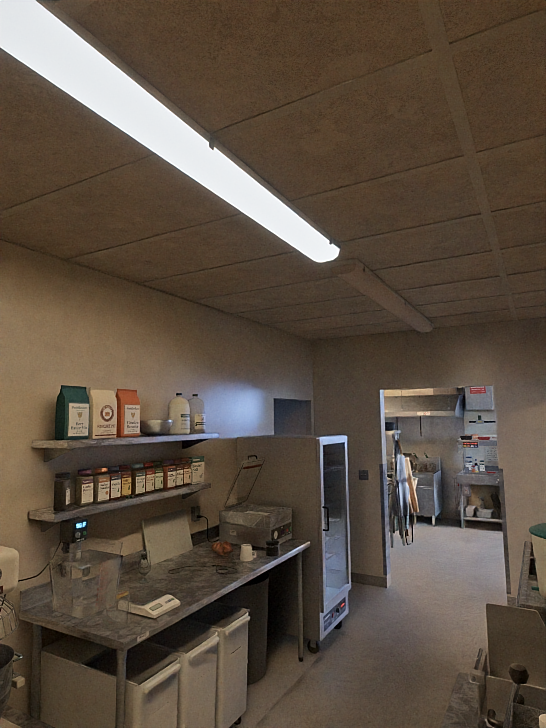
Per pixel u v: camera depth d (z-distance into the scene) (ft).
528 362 15.814
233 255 9.400
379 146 5.675
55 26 3.696
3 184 6.478
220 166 5.648
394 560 20.676
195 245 8.835
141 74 4.446
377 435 18.074
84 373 9.767
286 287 11.745
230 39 4.049
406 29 3.966
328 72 4.449
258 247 8.977
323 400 19.294
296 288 11.846
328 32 3.987
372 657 12.349
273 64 4.340
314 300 13.077
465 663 11.995
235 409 14.504
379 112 5.042
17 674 6.566
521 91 4.741
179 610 8.116
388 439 31.170
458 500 27.464
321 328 17.185
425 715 9.926
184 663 8.182
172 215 7.525
